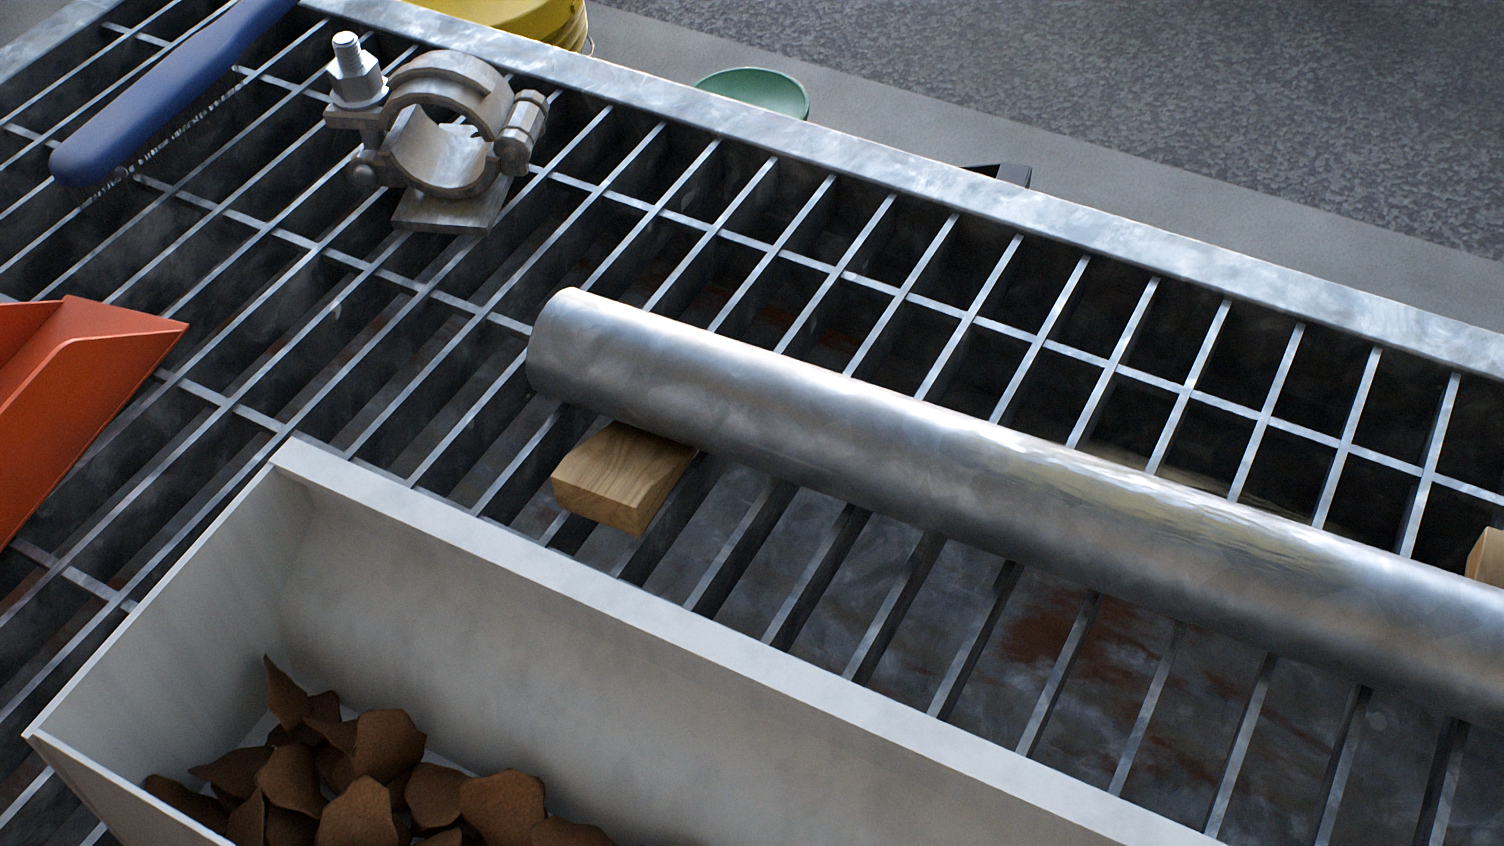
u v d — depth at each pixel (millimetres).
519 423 729
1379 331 599
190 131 723
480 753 467
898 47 2157
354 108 654
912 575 530
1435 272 1773
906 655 641
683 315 782
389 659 464
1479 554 502
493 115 651
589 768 439
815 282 755
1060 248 650
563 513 553
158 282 671
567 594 413
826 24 2208
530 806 441
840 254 729
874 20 2211
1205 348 601
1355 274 1776
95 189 675
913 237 694
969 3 2235
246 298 682
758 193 695
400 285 652
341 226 679
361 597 469
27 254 676
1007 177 1831
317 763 469
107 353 584
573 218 676
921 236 691
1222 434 681
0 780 507
